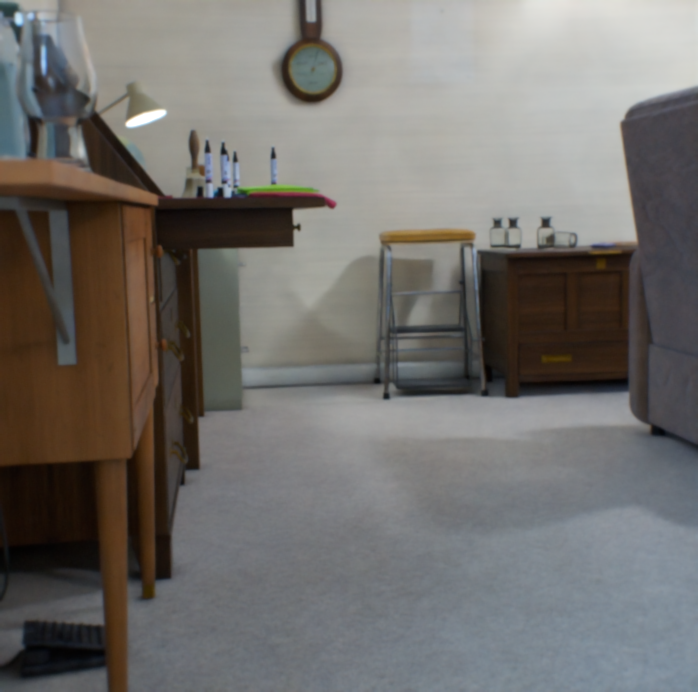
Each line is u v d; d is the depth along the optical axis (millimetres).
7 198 1041
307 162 4343
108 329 1379
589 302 4025
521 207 4469
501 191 4452
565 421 3569
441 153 4404
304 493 2718
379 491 2720
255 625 1862
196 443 2990
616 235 4531
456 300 4483
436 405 3909
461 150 4412
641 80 4467
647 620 1859
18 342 1368
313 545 2292
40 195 1051
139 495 1977
